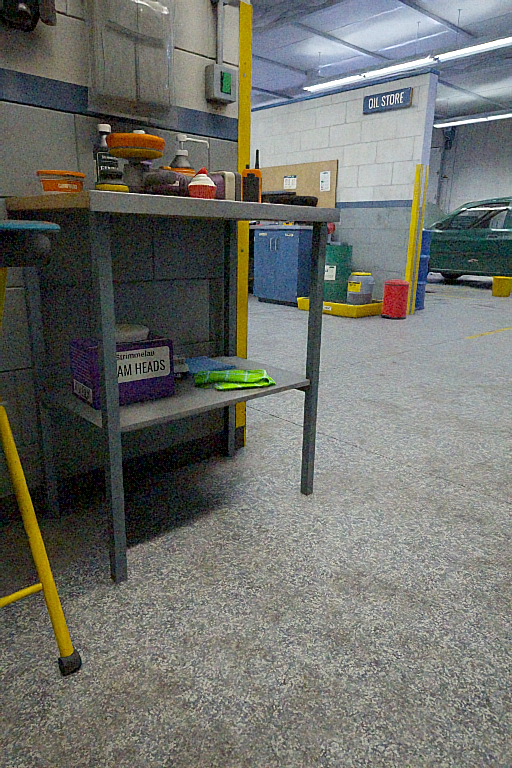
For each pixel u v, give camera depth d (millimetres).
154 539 1443
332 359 3571
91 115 1424
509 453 2075
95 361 1261
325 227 1491
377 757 859
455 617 1175
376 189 5660
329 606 1199
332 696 968
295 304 6079
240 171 1788
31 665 1023
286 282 6046
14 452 1066
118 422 1168
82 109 1403
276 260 6105
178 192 1325
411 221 5418
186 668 1022
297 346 3960
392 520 1566
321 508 1625
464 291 8252
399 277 5630
